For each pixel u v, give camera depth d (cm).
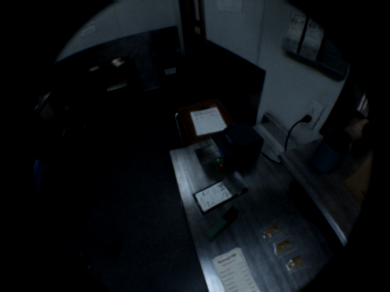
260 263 47.0
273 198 61.8
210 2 105.7
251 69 89.6
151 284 107.1
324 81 49.3
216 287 43.6
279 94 74.6
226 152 65.2
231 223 57.0
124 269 114.8
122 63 208.9
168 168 182.2
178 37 243.5
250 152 69.4
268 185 66.0
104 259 120.0
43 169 143.4
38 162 137.5
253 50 81.8
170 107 271.0
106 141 225.3
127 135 229.8
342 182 40.8
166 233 133.9
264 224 55.5
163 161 190.0
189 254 121.2
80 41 195.2
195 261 117.3
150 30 222.8
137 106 263.6
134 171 183.3
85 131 248.7
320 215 54.7
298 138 71.2
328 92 49.2
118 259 120.2
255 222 56.3
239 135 68.5
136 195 161.7
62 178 172.3
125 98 277.1
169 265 116.3
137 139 221.6
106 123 257.4
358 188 35.2
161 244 127.8
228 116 109.3
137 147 210.5
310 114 59.7
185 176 72.7
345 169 43.5
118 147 214.0
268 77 78.2
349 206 35.8
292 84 64.4
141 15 203.1
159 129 232.5
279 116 79.9
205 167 75.2
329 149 37.5
